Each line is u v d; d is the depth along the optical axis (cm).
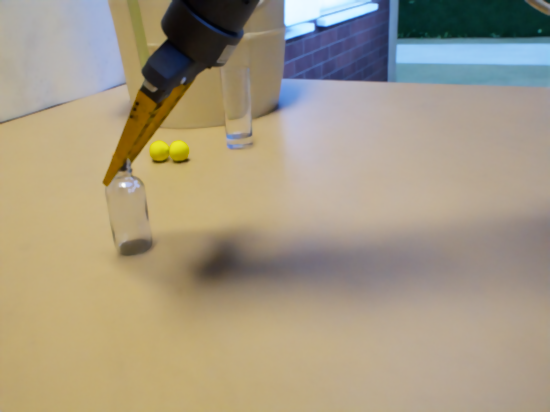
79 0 123.4
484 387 32.2
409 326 38.1
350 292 42.7
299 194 62.0
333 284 43.9
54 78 120.9
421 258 46.5
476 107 89.7
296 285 44.3
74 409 33.4
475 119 83.4
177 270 48.2
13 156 86.5
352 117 90.7
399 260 46.5
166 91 41.4
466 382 32.7
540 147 69.4
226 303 42.7
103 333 40.4
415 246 48.5
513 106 88.3
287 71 237.9
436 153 70.7
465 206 55.3
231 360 36.4
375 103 98.2
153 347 38.4
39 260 52.3
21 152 88.3
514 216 52.3
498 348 35.2
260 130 88.2
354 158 71.7
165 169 74.2
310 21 252.0
